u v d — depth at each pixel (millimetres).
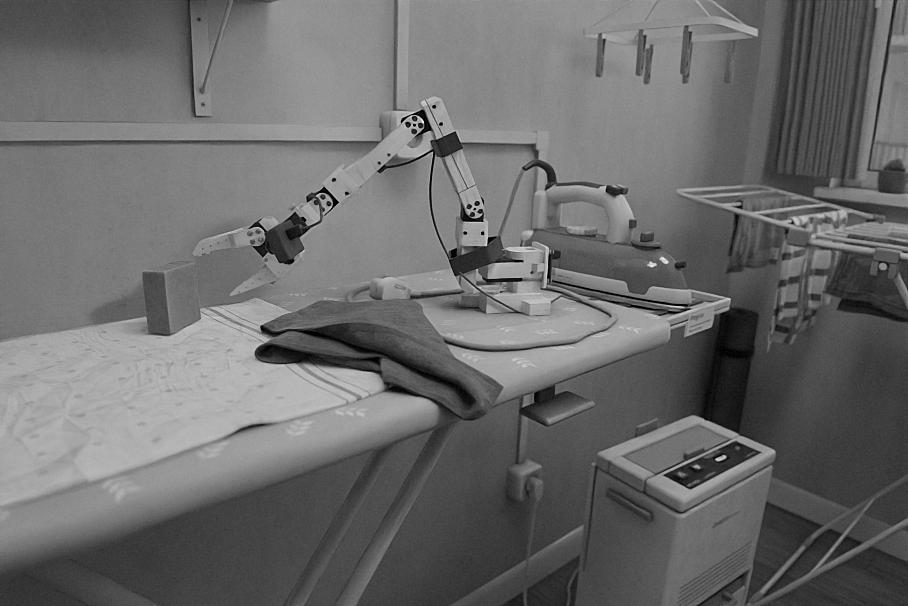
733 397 1940
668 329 756
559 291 874
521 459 1457
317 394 513
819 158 1696
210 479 399
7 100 681
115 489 372
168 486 383
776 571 1680
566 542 1680
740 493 1240
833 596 1583
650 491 1168
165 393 504
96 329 649
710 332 2006
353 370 567
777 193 1768
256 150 891
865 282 1304
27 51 683
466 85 1118
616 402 1709
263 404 492
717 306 888
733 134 1821
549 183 1011
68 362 560
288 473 436
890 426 1720
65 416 457
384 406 502
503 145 1212
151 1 756
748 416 2038
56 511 348
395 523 726
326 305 715
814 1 1646
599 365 668
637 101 1469
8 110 684
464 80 1112
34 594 815
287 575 1095
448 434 750
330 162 974
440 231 1154
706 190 1593
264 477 424
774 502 1999
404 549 1280
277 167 918
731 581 1328
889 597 1577
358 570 714
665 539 1152
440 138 699
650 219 1618
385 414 491
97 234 777
